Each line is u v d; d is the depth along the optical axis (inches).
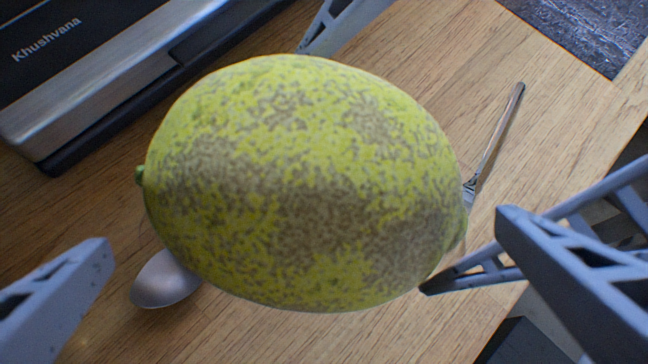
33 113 11.59
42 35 12.46
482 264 4.50
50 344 2.92
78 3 12.96
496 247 4.43
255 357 12.44
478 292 13.63
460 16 17.74
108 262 3.80
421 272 4.45
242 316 12.82
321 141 3.79
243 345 12.53
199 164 3.81
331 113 3.91
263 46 16.42
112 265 3.87
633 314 2.34
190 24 13.32
